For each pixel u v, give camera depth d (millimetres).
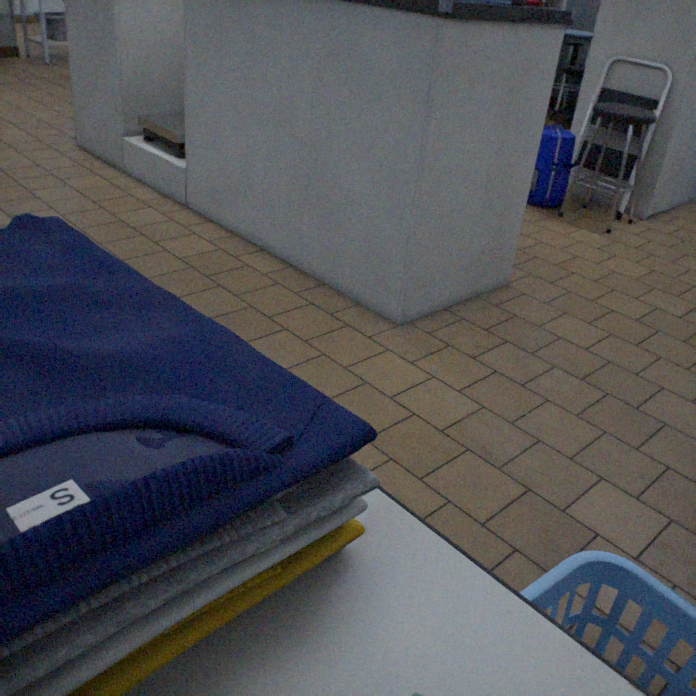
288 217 2730
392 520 337
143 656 236
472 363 2255
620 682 268
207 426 256
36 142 4052
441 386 2115
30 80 5708
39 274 369
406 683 260
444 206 2311
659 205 3915
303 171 2578
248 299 2500
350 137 2340
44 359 287
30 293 338
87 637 198
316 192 2558
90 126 3847
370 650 271
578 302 2766
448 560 317
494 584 307
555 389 2164
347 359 2200
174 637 245
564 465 1830
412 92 2084
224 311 2402
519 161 2512
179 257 2768
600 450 1904
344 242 2524
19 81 5636
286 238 2781
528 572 1488
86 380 282
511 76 2254
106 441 245
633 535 1618
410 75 2070
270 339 2263
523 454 1855
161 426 255
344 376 2111
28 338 306
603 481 1786
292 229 2734
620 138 3819
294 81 2466
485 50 2104
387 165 2252
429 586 303
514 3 2158
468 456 1825
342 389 2047
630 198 3882
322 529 278
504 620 290
